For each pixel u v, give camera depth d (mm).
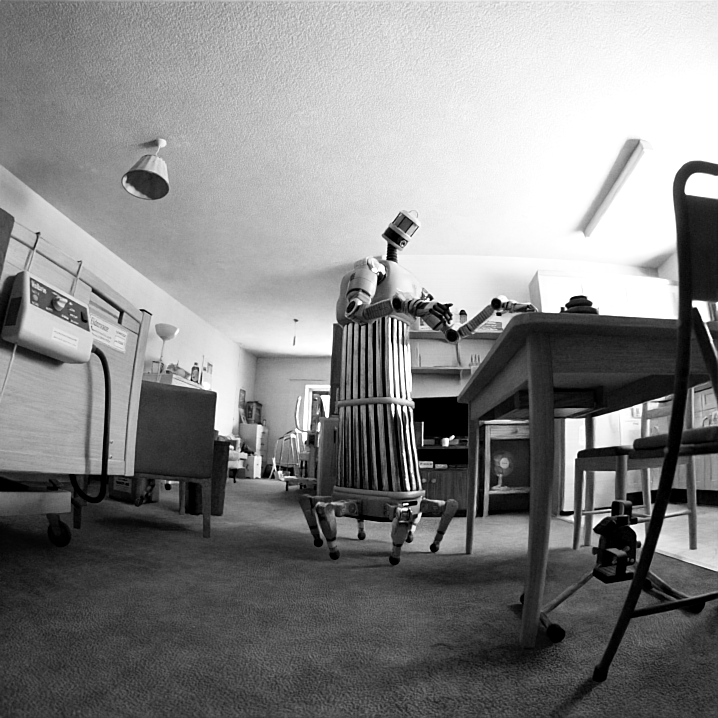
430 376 3610
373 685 593
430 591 1182
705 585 787
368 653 734
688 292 396
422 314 1349
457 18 1414
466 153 2419
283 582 1232
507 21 1377
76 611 682
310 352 7746
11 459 743
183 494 2347
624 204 2634
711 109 1465
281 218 3333
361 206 3138
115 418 1201
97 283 1088
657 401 2687
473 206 3018
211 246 3799
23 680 361
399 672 644
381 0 1355
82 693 396
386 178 2766
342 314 2041
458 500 2923
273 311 5616
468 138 2273
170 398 1799
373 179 2785
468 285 3756
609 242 3226
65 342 859
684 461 1257
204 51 1613
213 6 1340
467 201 2961
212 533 1901
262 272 4397
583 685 497
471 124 2146
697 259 399
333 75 1845
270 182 2833
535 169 2468
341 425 1950
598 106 1775
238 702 495
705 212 384
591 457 1542
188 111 2047
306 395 8084
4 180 2208
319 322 6022
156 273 4374
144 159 2124
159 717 403
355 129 2279
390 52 1671
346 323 2055
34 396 846
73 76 1571
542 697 490
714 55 1119
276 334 6682
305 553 1686
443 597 1115
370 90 1950
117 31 1361
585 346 832
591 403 1472
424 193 2914
